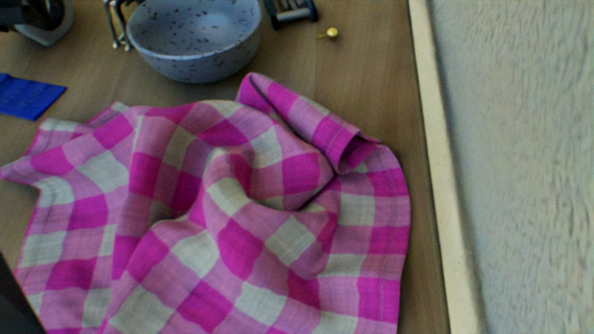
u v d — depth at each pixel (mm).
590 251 174
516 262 272
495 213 316
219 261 316
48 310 328
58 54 487
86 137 363
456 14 421
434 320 335
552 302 217
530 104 233
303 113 381
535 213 234
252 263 311
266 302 313
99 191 378
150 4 460
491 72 307
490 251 337
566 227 196
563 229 199
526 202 247
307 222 338
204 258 322
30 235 367
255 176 371
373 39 504
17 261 358
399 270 339
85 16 521
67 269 344
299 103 383
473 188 386
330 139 374
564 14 186
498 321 324
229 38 486
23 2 458
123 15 473
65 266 346
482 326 379
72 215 376
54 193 388
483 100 334
